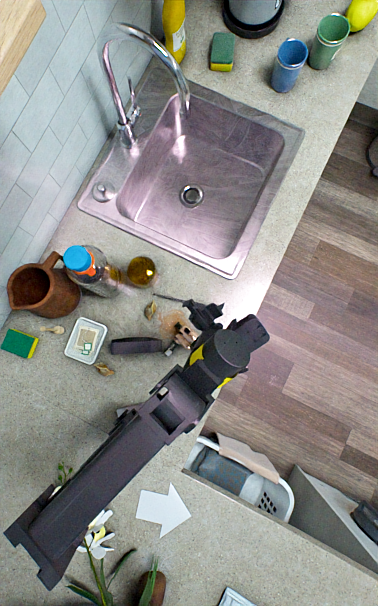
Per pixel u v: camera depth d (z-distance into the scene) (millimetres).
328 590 747
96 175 891
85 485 376
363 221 1784
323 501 1274
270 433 1659
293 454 1643
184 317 836
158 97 916
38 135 657
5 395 827
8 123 577
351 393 1671
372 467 1623
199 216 1047
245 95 911
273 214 864
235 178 1060
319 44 844
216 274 848
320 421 1658
